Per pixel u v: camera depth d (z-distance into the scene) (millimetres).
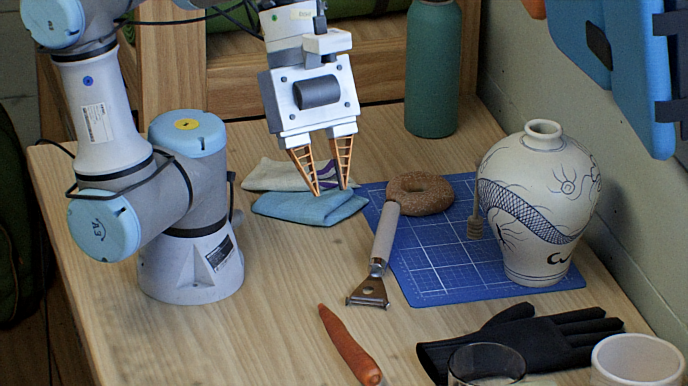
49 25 2188
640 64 2102
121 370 2304
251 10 2827
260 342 2358
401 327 2390
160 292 2423
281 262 2511
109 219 2255
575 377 2308
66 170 2702
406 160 2742
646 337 2256
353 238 2563
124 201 2255
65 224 2581
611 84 2257
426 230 2578
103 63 2223
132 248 2270
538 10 2442
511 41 2817
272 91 2010
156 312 2409
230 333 2373
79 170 2264
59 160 2725
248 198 2646
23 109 4064
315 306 2426
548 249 2413
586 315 2388
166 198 2302
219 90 2807
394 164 2732
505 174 2378
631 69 2147
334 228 2584
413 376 2304
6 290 3915
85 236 2287
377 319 2404
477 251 2536
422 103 2768
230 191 2432
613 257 2549
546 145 2385
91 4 2193
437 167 2726
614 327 2375
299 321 2397
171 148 2344
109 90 2235
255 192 2660
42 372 3877
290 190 2630
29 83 4041
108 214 2253
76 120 2251
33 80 4040
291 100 2013
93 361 2328
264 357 2332
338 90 2020
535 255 2422
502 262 2514
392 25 2921
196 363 2319
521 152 2388
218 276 2420
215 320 2396
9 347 3948
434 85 2752
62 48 2211
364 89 2871
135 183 2262
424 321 2402
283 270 2495
